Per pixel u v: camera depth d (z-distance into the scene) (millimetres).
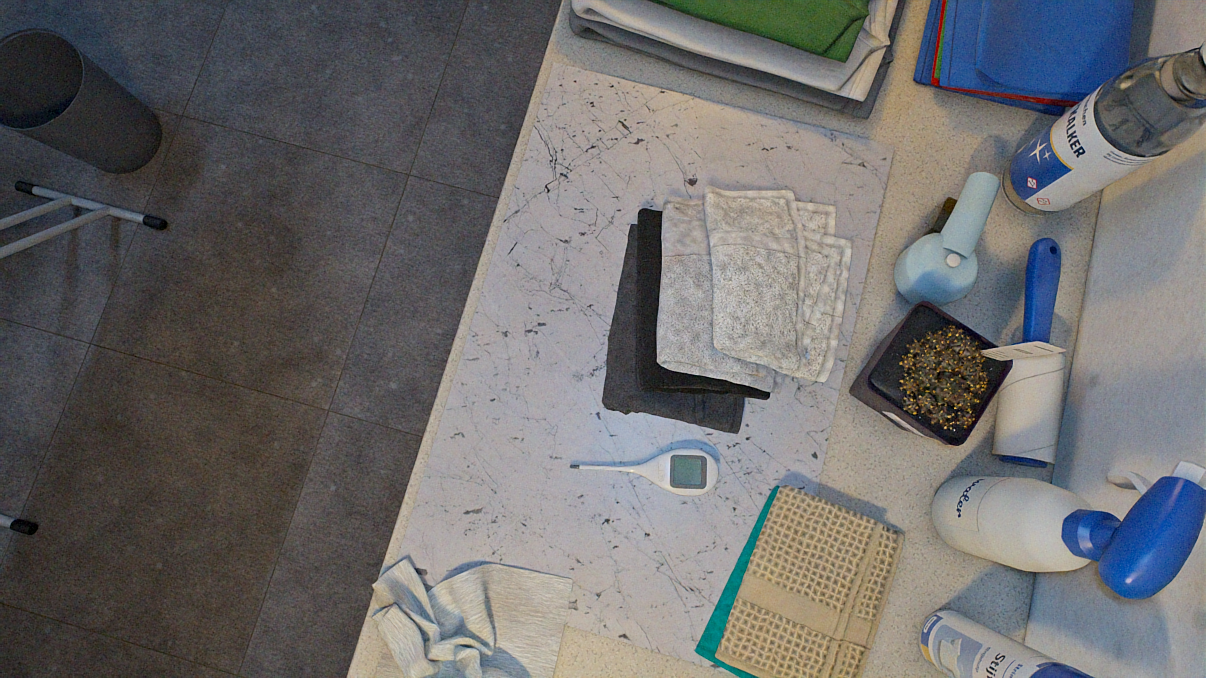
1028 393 604
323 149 1667
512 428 649
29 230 1644
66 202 1618
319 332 1593
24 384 1584
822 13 656
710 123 696
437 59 1701
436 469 644
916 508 634
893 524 632
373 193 1646
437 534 635
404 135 1669
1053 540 477
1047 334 625
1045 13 662
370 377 1574
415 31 1714
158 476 1545
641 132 696
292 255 1624
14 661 1485
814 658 596
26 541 1526
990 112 696
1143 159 541
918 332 569
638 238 657
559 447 646
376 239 1627
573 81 706
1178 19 641
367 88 1691
